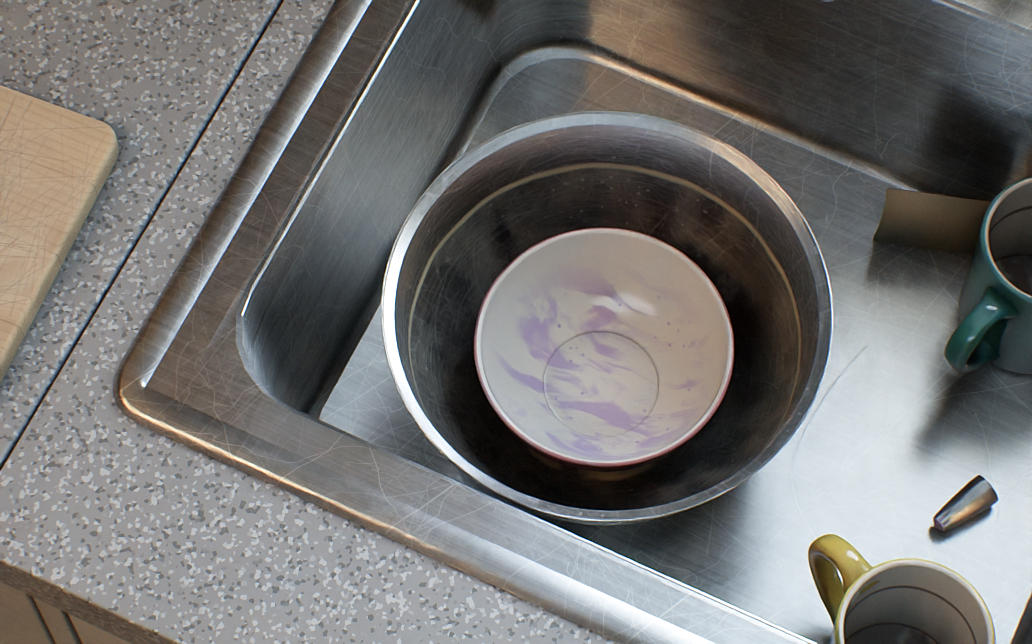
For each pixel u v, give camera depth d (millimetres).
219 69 1365
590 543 1255
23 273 1297
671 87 1554
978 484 1431
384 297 1376
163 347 1295
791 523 1440
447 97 1489
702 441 1444
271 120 1348
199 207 1331
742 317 1455
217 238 1319
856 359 1482
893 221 1483
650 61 1548
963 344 1405
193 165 1341
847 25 1434
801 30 1457
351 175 1386
